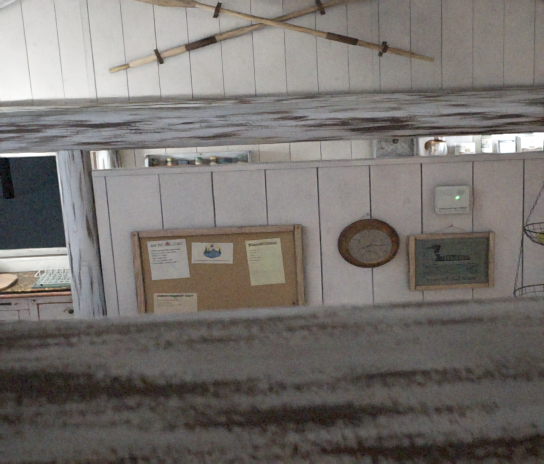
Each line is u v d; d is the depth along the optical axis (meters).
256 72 5.399
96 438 0.485
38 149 3.134
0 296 5.070
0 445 0.483
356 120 3.151
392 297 3.385
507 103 3.198
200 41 5.289
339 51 5.400
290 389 0.499
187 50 5.302
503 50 5.469
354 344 0.521
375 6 5.348
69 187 3.173
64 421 0.487
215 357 0.511
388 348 0.517
